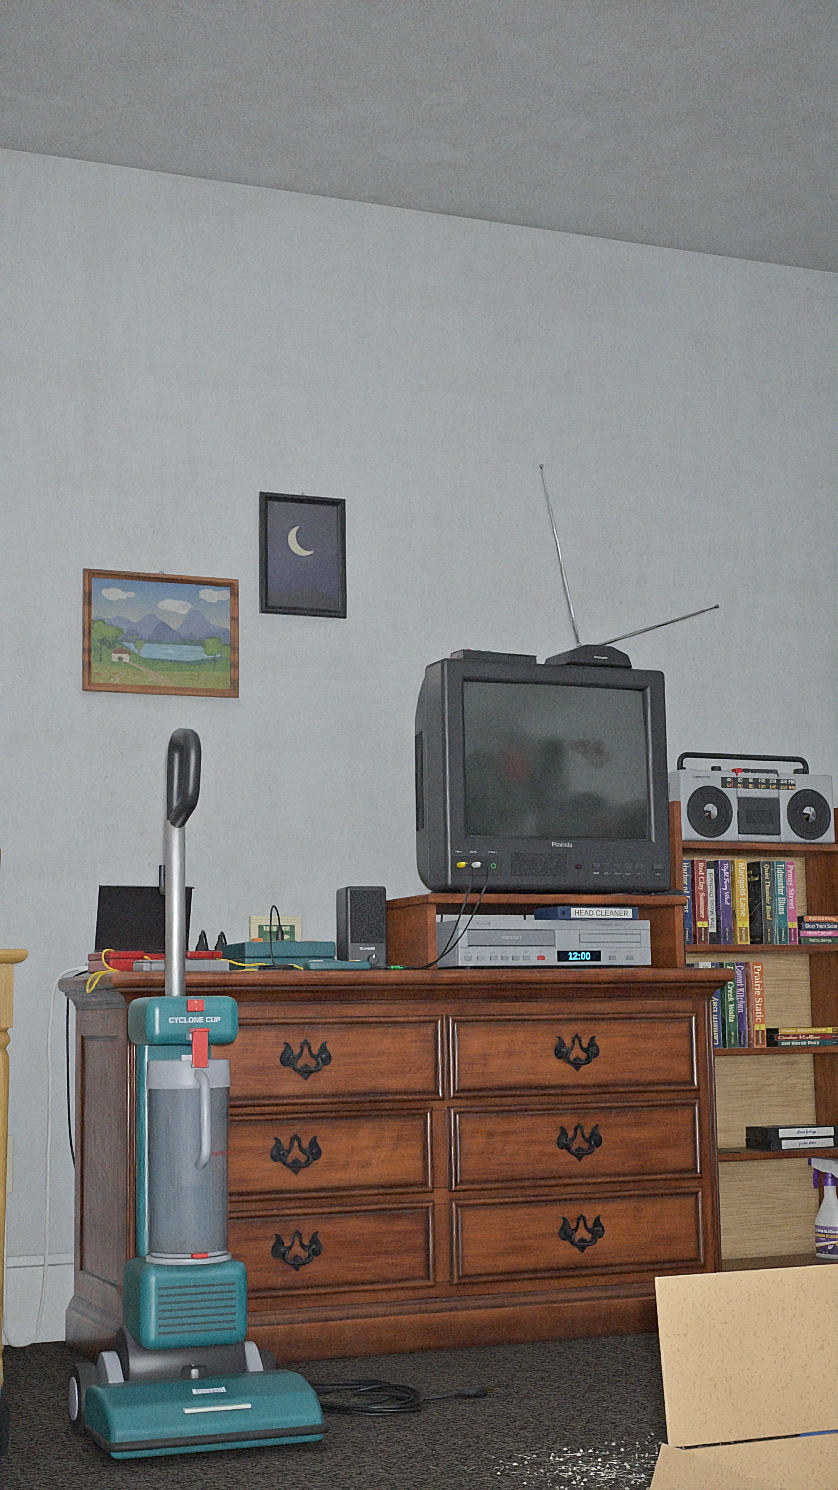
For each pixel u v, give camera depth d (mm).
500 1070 3976
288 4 3748
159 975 3713
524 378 4760
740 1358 1731
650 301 4923
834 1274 1785
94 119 4209
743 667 4888
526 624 4676
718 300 5001
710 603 4876
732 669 4875
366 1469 2832
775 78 4076
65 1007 4150
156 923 4078
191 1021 3129
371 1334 3798
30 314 4315
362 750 4477
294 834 4390
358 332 4609
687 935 4516
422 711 4138
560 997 4056
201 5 3746
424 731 4119
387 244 4667
